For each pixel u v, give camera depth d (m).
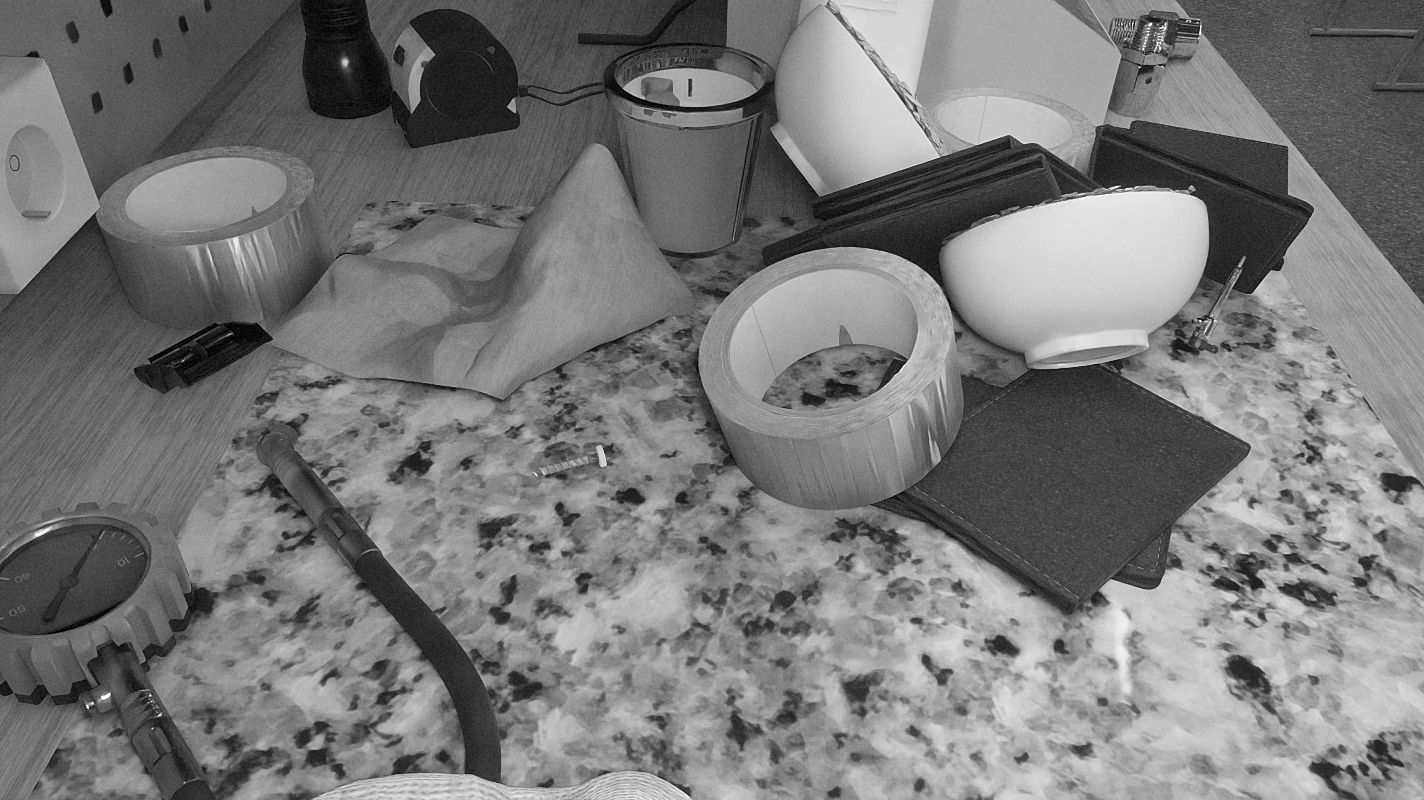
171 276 0.529
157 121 0.657
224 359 0.508
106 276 0.585
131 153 0.630
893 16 0.594
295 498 0.445
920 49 0.603
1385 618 0.422
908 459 0.436
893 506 0.458
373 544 0.424
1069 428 0.481
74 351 0.534
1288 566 0.442
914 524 0.455
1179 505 0.445
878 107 0.501
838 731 0.377
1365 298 0.598
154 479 0.467
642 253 0.541
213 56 0.723
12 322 0.551
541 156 0.703
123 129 0.621
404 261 0.577
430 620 0.396
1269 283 0.604
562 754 0.368
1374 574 0.439
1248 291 0.588
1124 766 0.370
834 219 0.463
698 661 0.399
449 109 0.703
